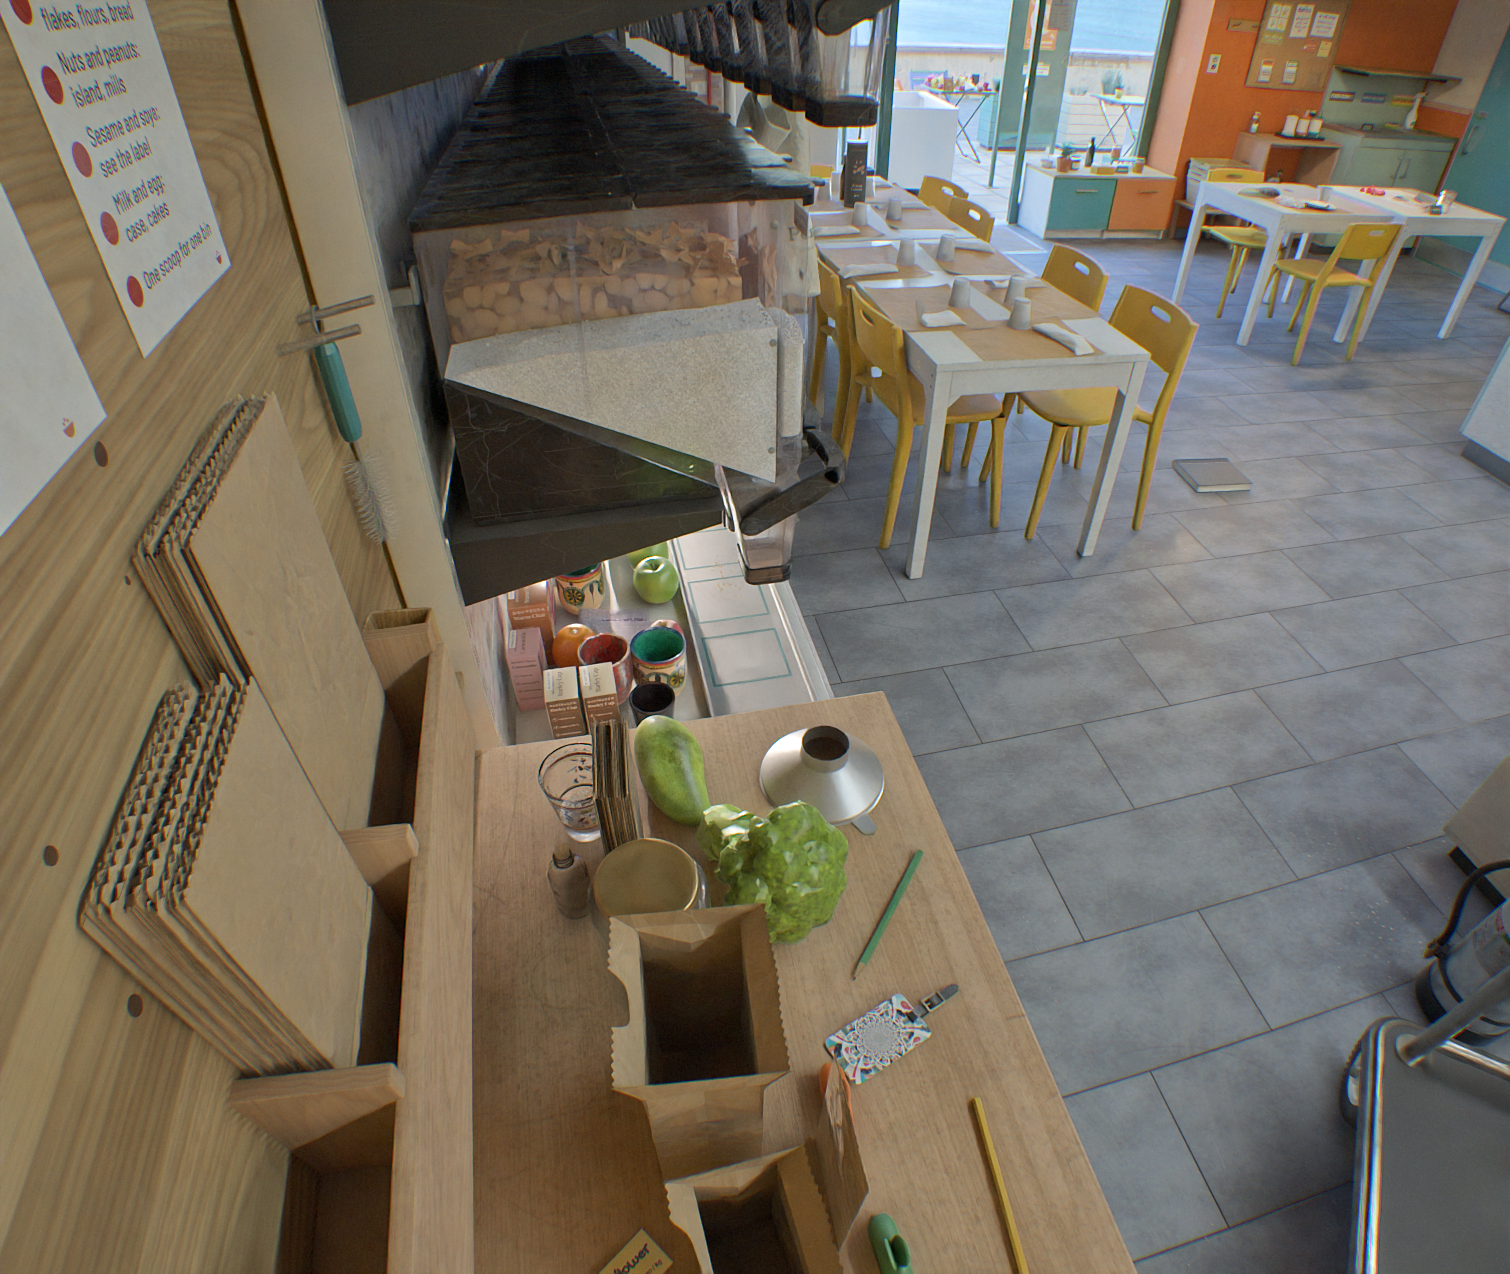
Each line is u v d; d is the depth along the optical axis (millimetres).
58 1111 242
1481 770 2011
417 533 888
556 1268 583
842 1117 520
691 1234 461
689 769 917
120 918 273
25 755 259
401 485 848
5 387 267
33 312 285
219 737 338
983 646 2456
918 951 792
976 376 2260
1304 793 1989
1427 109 5570
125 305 354
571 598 1455
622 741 752
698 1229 467
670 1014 665
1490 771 2007
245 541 403
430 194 796
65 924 264
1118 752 2125
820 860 745
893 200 3345
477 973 779
